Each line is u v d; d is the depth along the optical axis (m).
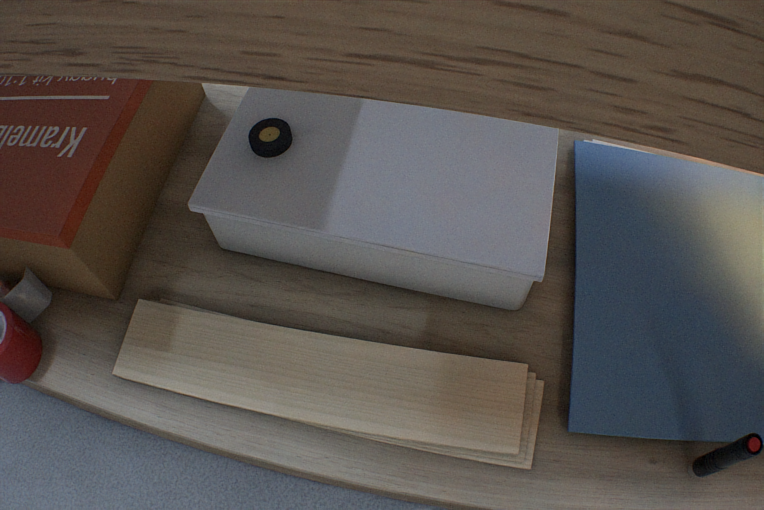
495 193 0.605
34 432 0.777
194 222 0.729
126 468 0.753
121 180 0.651
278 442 0.581
